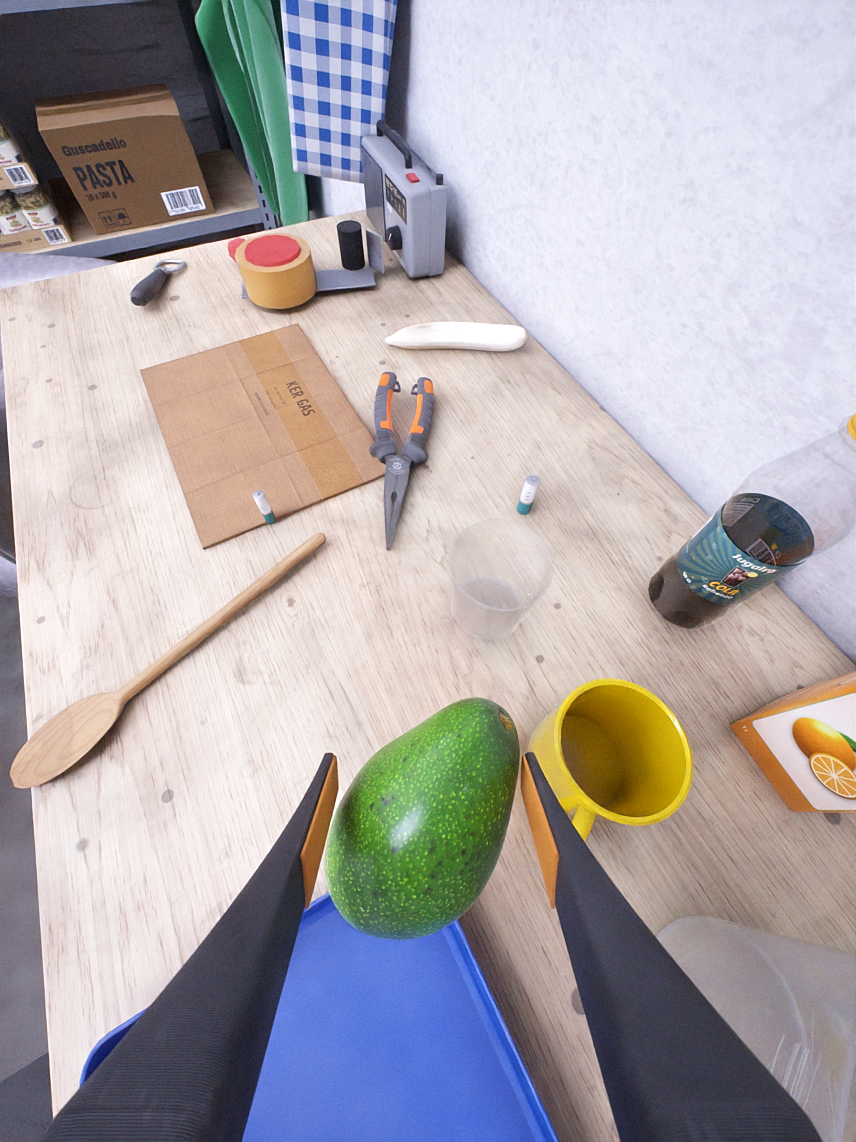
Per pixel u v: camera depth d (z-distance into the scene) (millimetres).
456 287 671
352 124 665
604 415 542
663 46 345
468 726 150
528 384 567
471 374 575
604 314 496
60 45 1395
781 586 432
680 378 442
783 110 297
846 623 390
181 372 562
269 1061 266
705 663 392
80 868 313
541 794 139
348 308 641
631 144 396
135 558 435
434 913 136
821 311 321
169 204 1369
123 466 492
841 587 382
